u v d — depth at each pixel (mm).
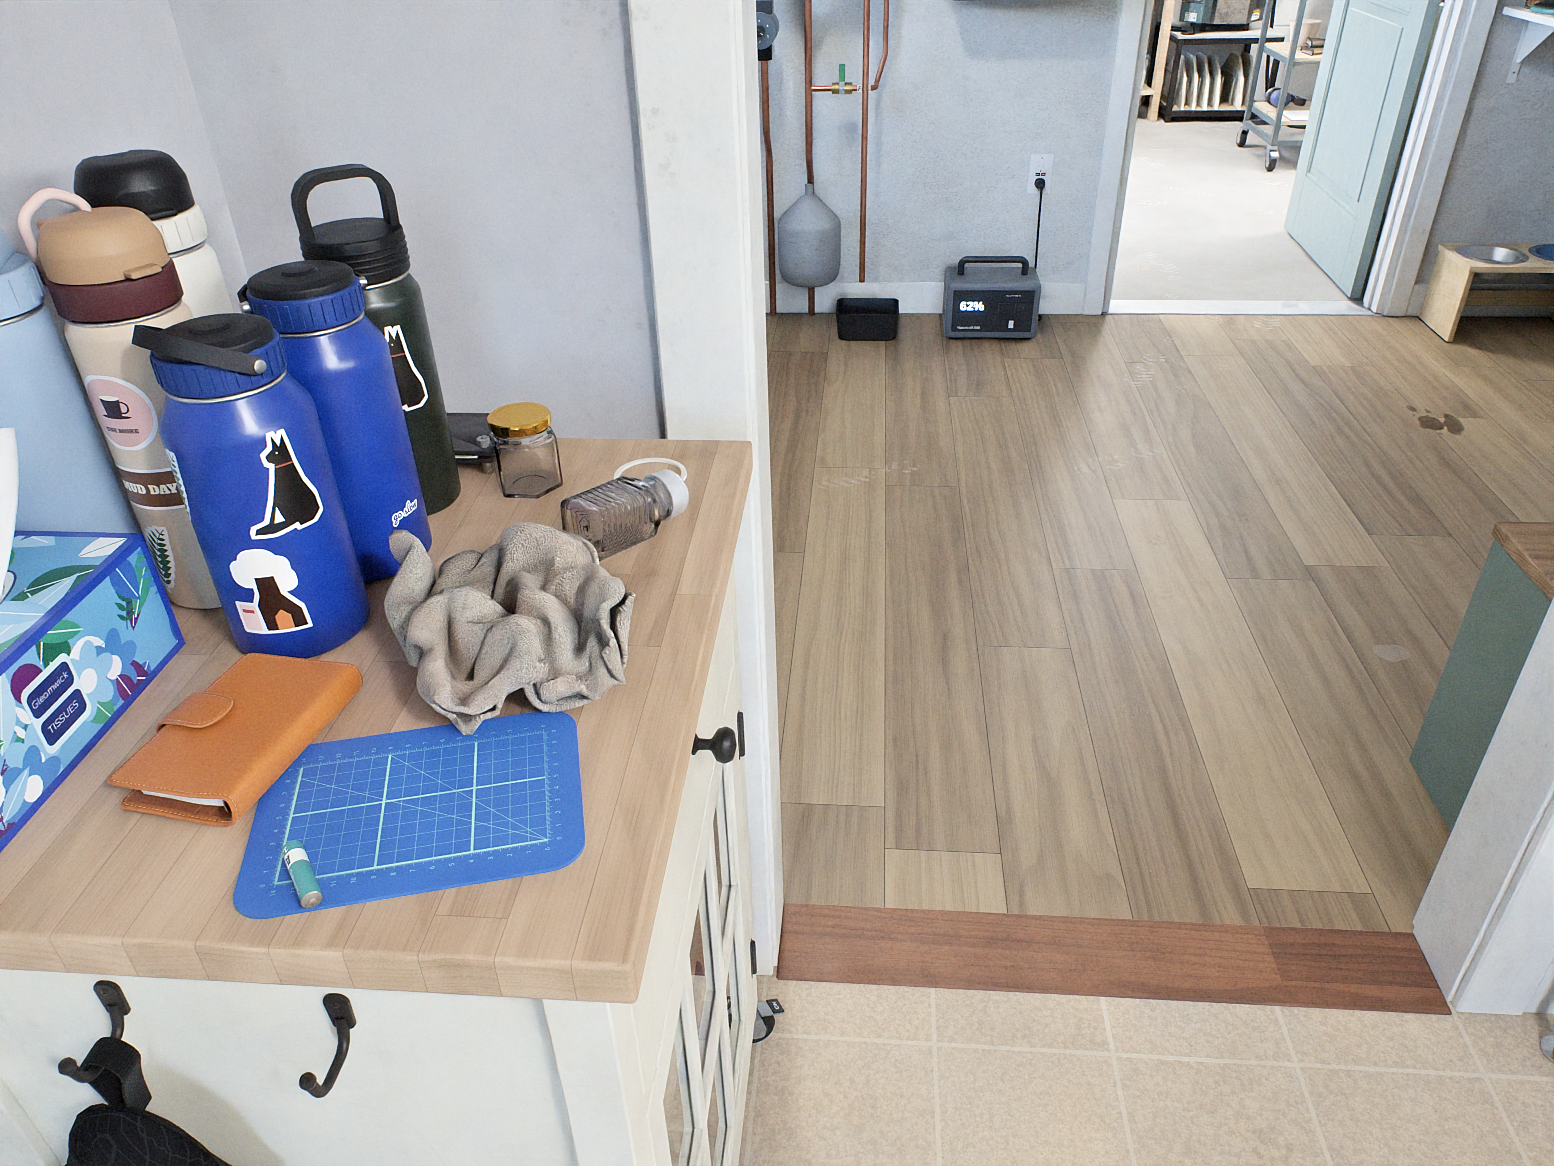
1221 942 1572
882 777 1873
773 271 3682
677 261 1000
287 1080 656
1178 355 3391
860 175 3530
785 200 3591
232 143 991
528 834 603
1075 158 3451
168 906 570
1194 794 1823
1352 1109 1365
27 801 622
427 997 601
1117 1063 1424
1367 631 2188
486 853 592
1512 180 3386
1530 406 3032
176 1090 672
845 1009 1499
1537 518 2534
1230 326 3584
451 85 950
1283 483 2700
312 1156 702
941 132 3441
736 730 1121
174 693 717
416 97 957
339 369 735
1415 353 3362
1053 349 3454
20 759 617
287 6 926
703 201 969
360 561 808
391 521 805
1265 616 2238
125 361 691
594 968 535
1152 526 2543
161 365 638
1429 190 3404
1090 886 1667
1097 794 1828
